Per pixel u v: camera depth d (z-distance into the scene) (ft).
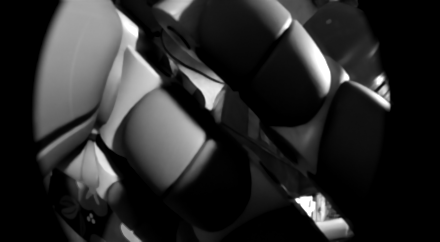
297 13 0.628
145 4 0.912
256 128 0.472
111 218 0.214
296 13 0.633
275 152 0.480
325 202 1.545
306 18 0.608
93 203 0.187
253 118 0.491
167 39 0.865
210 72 0.945
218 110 0.478
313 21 0.172
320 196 1.428
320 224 0.623
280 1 0.630
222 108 0.440
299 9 0.587
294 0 0.551
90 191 0.200
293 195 0.430
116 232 0.195
